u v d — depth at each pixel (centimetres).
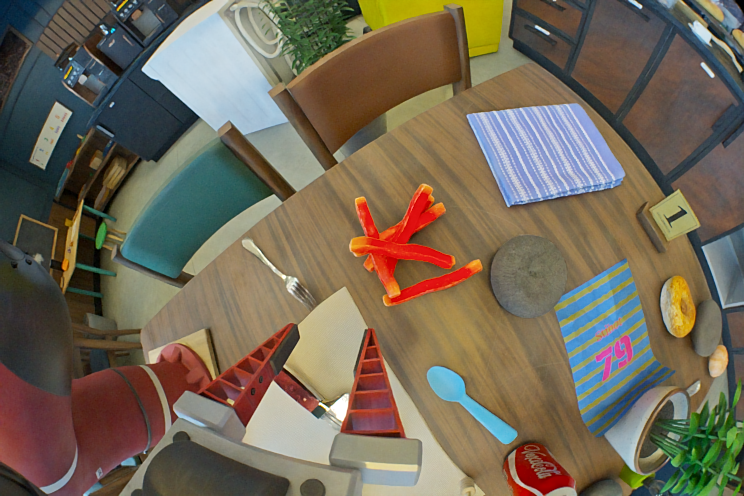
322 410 28.1
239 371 9.9
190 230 44.7
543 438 21.8
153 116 149.6
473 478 22.7
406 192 34.5
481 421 24.2
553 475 13.8
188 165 34.6
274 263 37.0
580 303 24.8
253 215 135.6
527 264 24.8
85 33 63.9
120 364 146.1
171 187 35.7
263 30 101.1
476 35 110.7
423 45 35.2
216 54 89.3
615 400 18.7
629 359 20.3
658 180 76.3
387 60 36.1
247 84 114.0
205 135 174.4
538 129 30.5
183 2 111.9
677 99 36.6
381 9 89.6
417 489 24.0
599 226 26.1
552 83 32.8
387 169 36.1
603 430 16.3
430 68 39.9
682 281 17.1
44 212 122.9
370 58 34.7
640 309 21.3
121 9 61.0
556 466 15.1
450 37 34.2
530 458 18.5
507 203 30.1
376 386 9.9
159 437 22.4
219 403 7.8
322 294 34.0
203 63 92.7
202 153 34.1
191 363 34.4
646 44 34.9
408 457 5.8
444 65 39.8
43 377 5.7
